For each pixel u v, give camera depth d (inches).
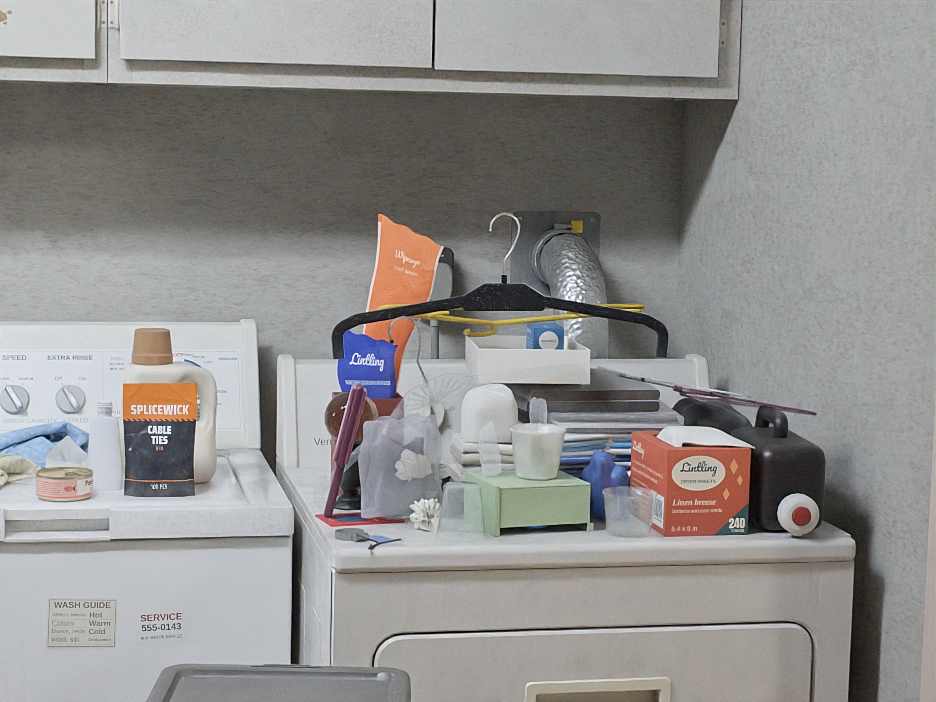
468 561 101.96
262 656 113.66
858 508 111.42
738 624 106.02
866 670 110.32
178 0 122.03
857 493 111.56
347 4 124.19
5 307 134.83
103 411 115.25
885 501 107.75
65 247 135.17
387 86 126.15
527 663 103.50
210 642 112.94
